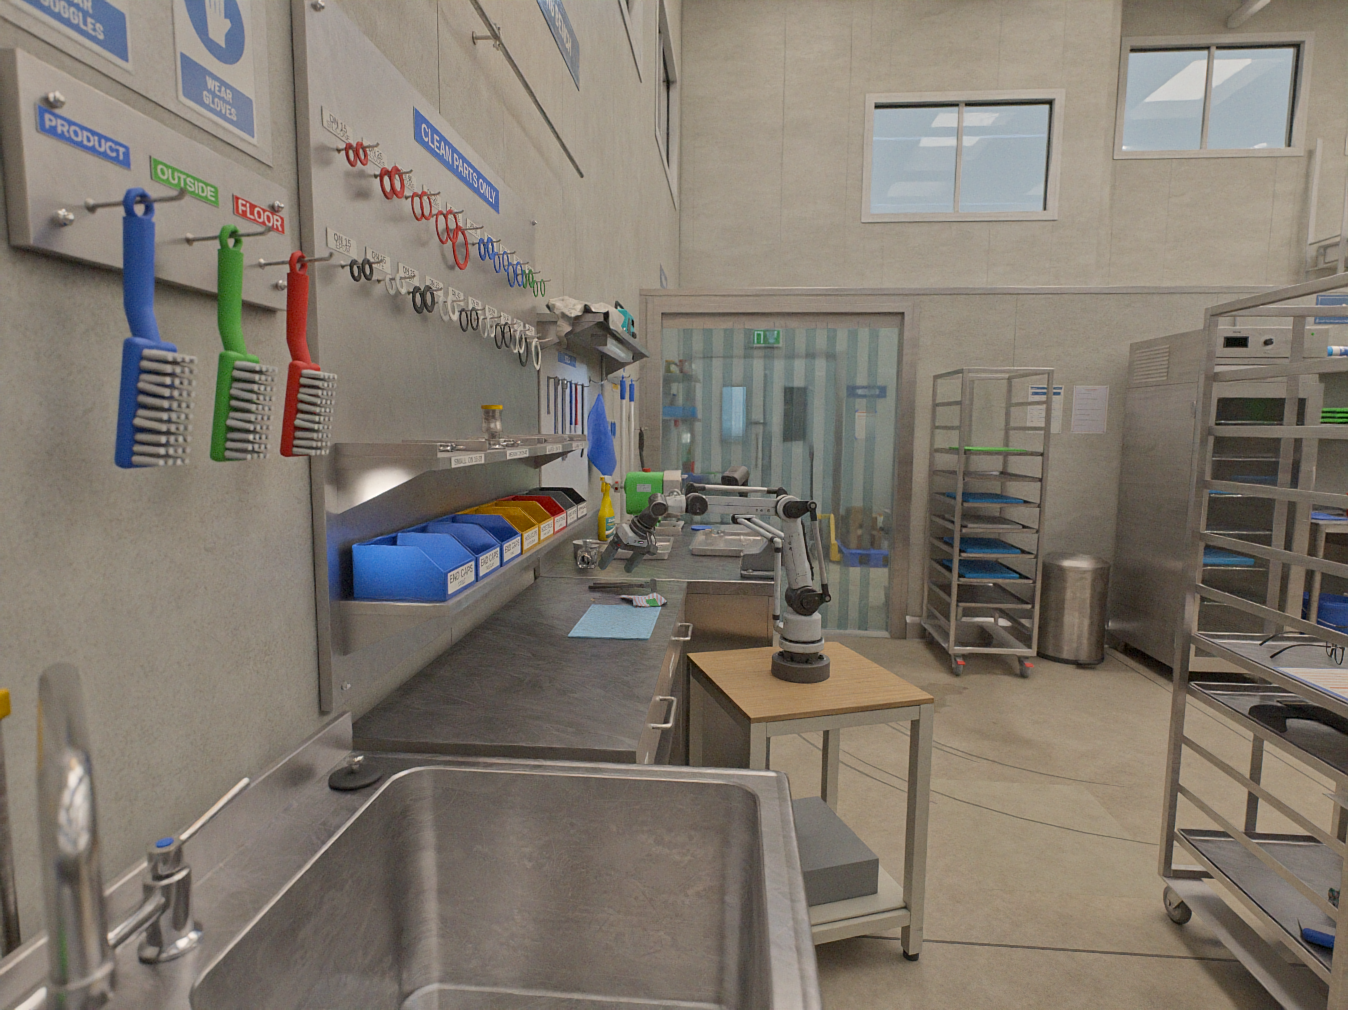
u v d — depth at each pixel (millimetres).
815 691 1885
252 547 969
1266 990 1835
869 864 1943
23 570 656
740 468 2332
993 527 4115
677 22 7219
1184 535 3914
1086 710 3646
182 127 834
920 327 4662
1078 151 7516
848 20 7567
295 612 1067
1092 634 4319
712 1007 1027
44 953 603
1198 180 8181
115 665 756
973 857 2390
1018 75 7489
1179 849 2448
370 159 1212
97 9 718
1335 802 2031
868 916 1887
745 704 1793
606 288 3563
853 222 7769
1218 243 8231
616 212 3814
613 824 1027
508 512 1688
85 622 720
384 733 1150
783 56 7656
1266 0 7474
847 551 7313
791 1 7594
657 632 1723
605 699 1301
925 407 4711
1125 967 1909
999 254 7682
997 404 4672
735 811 1006
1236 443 4320
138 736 787
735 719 1814
